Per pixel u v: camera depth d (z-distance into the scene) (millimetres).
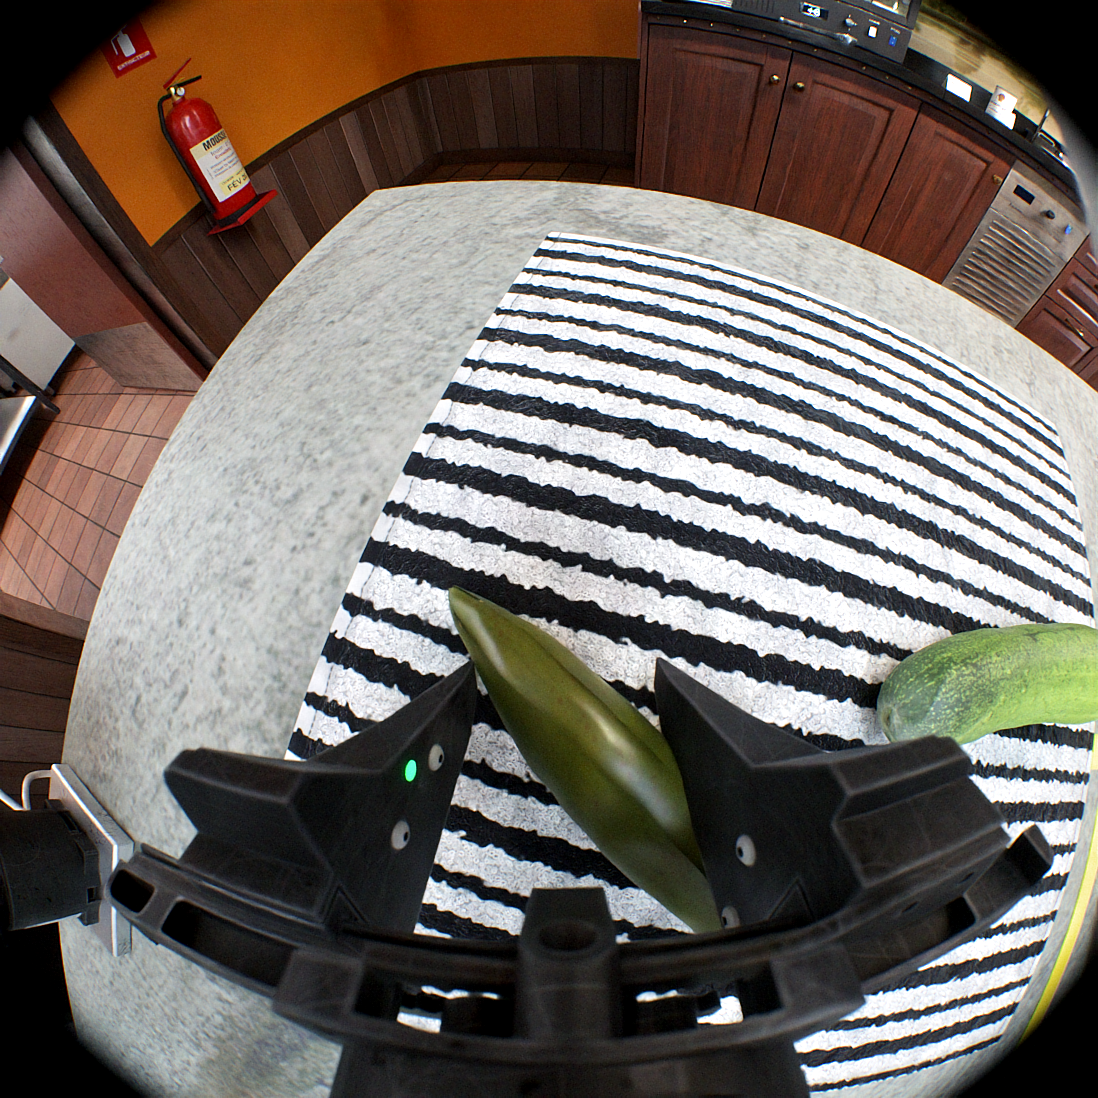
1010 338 198
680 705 97
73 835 96
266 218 995
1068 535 135
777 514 152
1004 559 136
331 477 175
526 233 234
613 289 201
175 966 93
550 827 120
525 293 203
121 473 1155
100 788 126
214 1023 82
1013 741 107
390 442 179
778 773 56
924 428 163
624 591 146
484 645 119
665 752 100
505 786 126
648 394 174
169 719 140
